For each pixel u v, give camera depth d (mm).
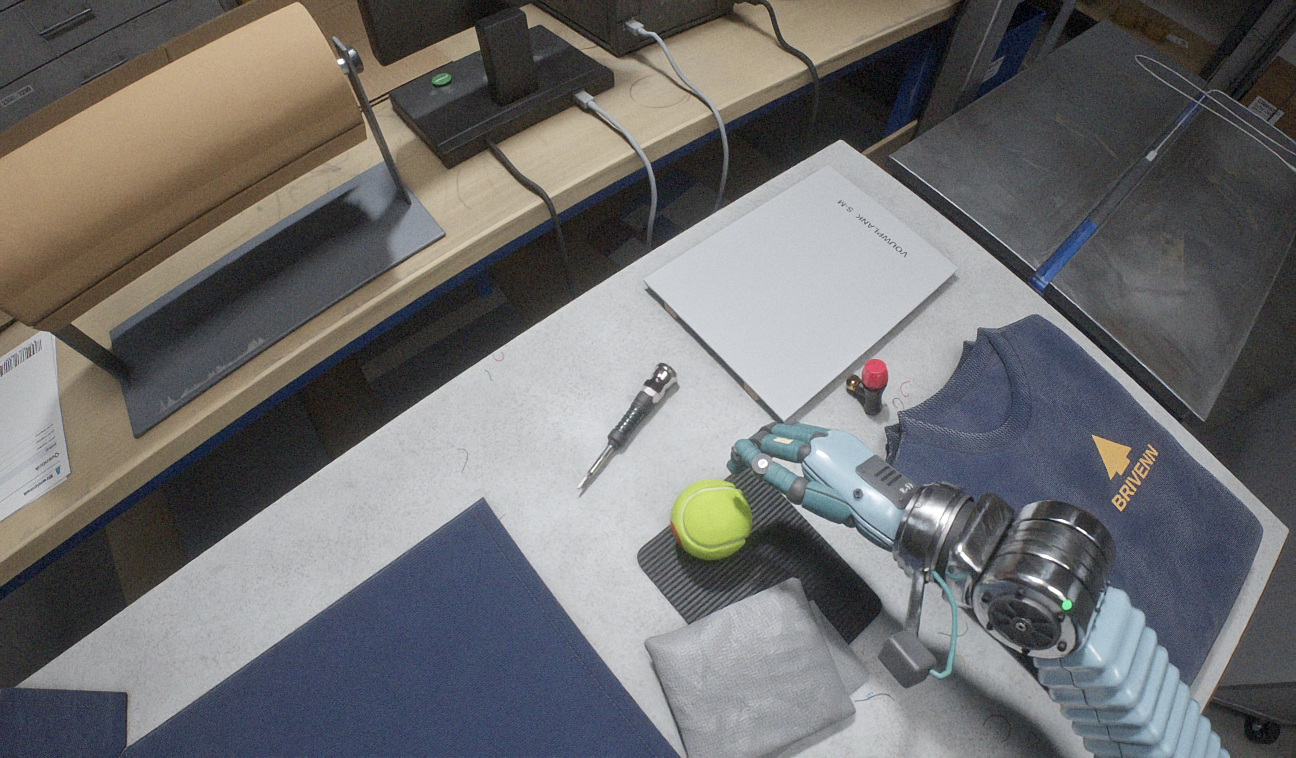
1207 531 441
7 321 510
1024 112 874
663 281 626
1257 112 1751
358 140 445
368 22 470
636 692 449
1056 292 695
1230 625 445
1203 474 462
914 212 697
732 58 691
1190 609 414
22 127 693
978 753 413
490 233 553
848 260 639
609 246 1379
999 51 1154
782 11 754
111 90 720
